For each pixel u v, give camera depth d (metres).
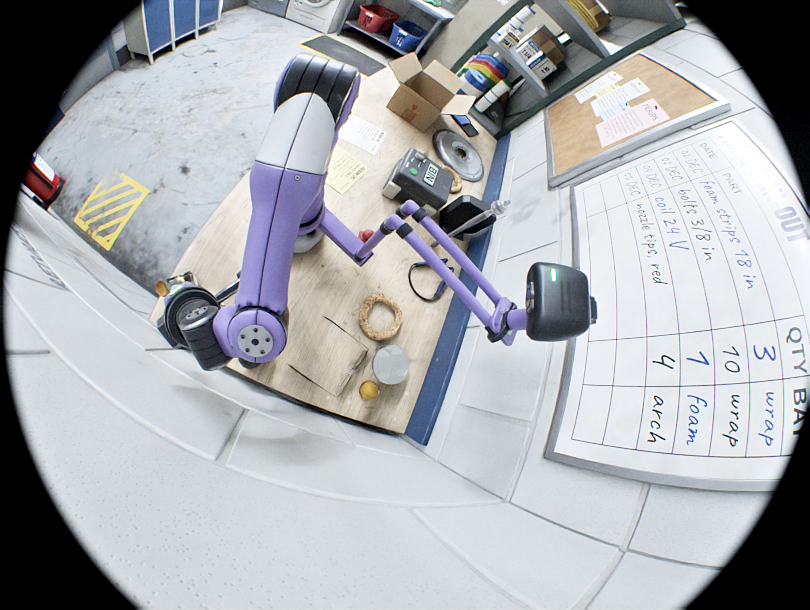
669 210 0.248
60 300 0.104
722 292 0.148
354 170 0.619
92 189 0.566
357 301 0.579
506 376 0.447
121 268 0.715
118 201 0.709
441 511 0.222
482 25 1.382
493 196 0.812
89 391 0.077
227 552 0.062
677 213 0.233
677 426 0.153
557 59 0.739
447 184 0.644
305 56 0.103
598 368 0.288
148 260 0.848
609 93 0.440
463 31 1.512
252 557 0.068
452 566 0.118
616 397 0.244
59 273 0.133
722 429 0.100
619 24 0.443
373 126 0.675
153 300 0.634
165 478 0.080
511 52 0.694
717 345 0.141
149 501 0.055
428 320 0.675
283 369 0.469
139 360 0.193
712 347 0.147
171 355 0.298
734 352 0.117
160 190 0.883
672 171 0.247
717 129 0.139
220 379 0.362
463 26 1.454
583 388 0.295
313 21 1.414
